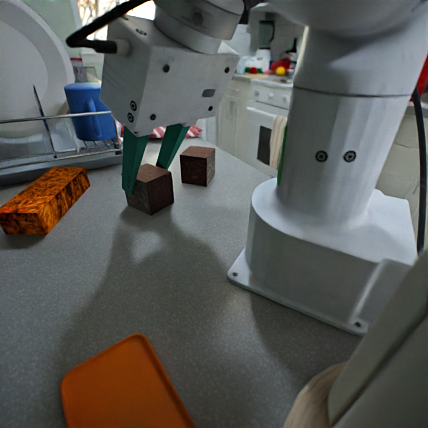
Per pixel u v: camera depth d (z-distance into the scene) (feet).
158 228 1.072
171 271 0.872
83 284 0.815
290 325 0.715
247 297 0.790
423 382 0.223
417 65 0.501
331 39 0.533
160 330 0.692
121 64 0.690
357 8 0.294
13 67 1.677
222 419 0.531
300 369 0.618
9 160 1.424
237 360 0.631
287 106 5.386
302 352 0.652
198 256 0.937
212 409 0.545
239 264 0.881
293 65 6.852
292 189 0.680
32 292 0.784
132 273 0.859
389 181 4.300
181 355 0.638
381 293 0.642
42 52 1.715
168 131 1.090
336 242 0.632
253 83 6.056
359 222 0.688
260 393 0.573
